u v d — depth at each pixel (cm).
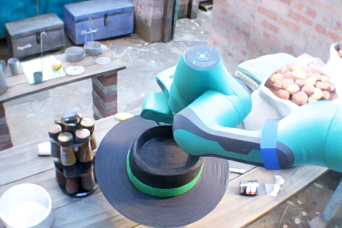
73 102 319.4
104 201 110.8
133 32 451.3
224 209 112.9
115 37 436.0
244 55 302.3
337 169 52.1
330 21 220.6
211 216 110.2
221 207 113.5
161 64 390.1
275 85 120.7
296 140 54.1
